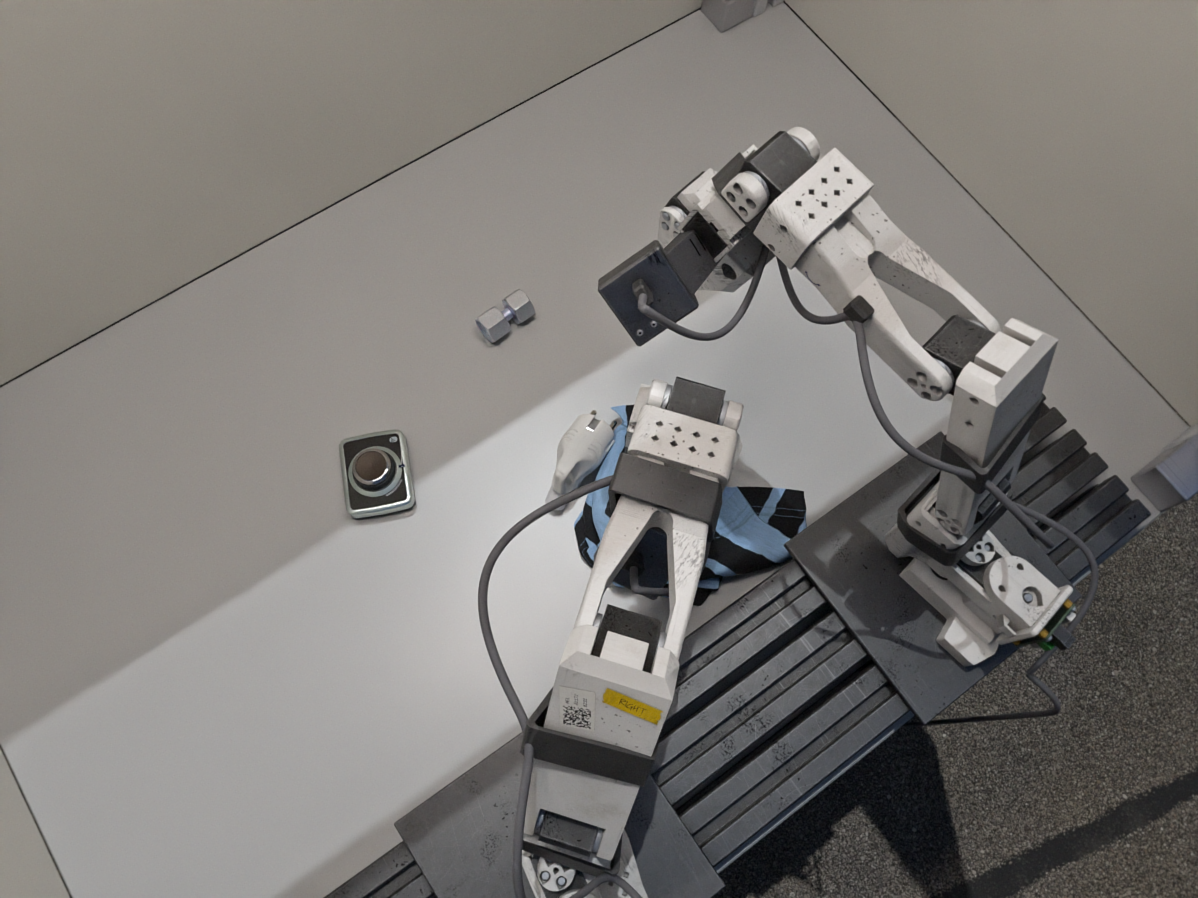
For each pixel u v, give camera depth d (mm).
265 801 616
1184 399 722
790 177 441
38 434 698
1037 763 1390
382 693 642
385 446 686
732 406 466
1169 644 1458
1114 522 661
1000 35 678
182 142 625
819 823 1351
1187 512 1536
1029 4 641
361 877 566
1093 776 1386
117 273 689
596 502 664
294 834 609
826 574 634
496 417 715
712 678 614
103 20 518
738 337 746
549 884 494
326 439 705
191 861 601
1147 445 726
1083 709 1419
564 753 404
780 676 616
